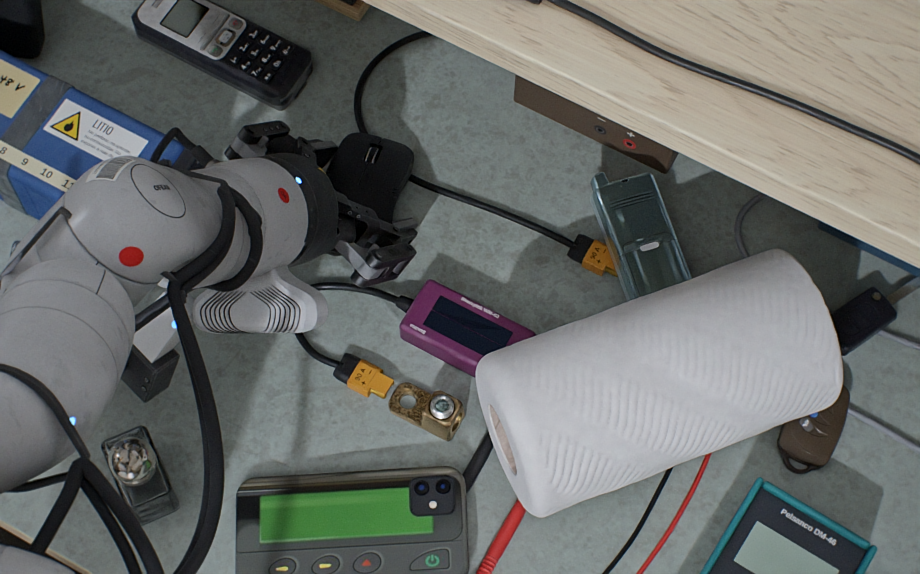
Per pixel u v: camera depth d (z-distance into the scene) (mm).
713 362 1037
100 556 1100
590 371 1031
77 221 857
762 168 831
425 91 1251
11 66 1171
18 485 746
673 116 843
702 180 1222
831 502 1122
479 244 1198
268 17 1276
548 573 1099
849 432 1143
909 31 866
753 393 1045
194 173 940
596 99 855
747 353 1040
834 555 1067
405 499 1098
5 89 1163
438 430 1126
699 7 870
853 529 1114
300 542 1091
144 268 865
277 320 1030
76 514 1111
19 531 1108
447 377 1156
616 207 1169
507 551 1105
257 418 1141
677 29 864
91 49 1262
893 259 1184
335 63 1260
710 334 1042
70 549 1101
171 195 877
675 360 1035
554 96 1204
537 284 1186
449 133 1236
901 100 848
